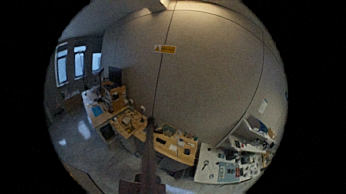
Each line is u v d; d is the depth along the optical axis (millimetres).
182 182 772
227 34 385
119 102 1270
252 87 438
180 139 927
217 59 575
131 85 1277
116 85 1288
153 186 188
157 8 485
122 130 945
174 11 486
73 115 1101
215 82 675
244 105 555
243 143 518
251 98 477
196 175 516
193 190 560
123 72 1268
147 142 457
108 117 1053
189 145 860
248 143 482
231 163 552
